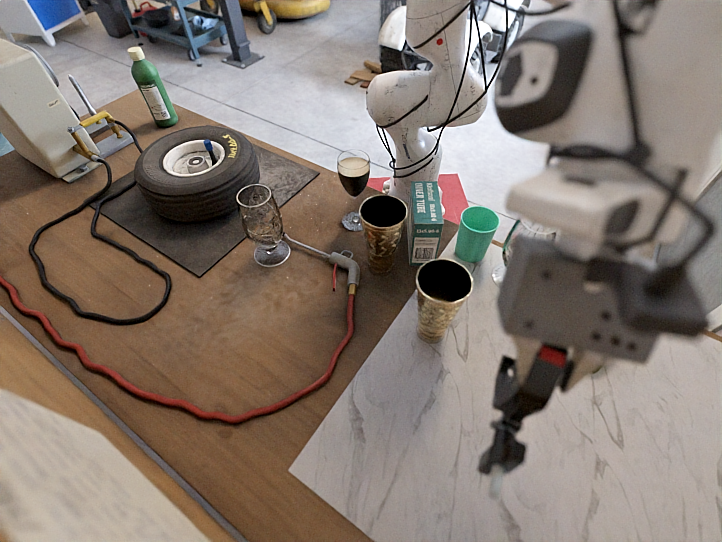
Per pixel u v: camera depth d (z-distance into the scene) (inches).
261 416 24.02
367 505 20.92
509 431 14.22
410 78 29.56
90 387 25.36
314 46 136.41
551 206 8.97
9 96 32.50
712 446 22.46
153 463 21.55
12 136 36.84
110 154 41.42
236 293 29.87
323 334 27.52
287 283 30.37
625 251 9.78
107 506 10.98
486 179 89.47
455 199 43.27
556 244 11.82
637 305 7.51
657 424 23.28
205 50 135.86
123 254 32.57
